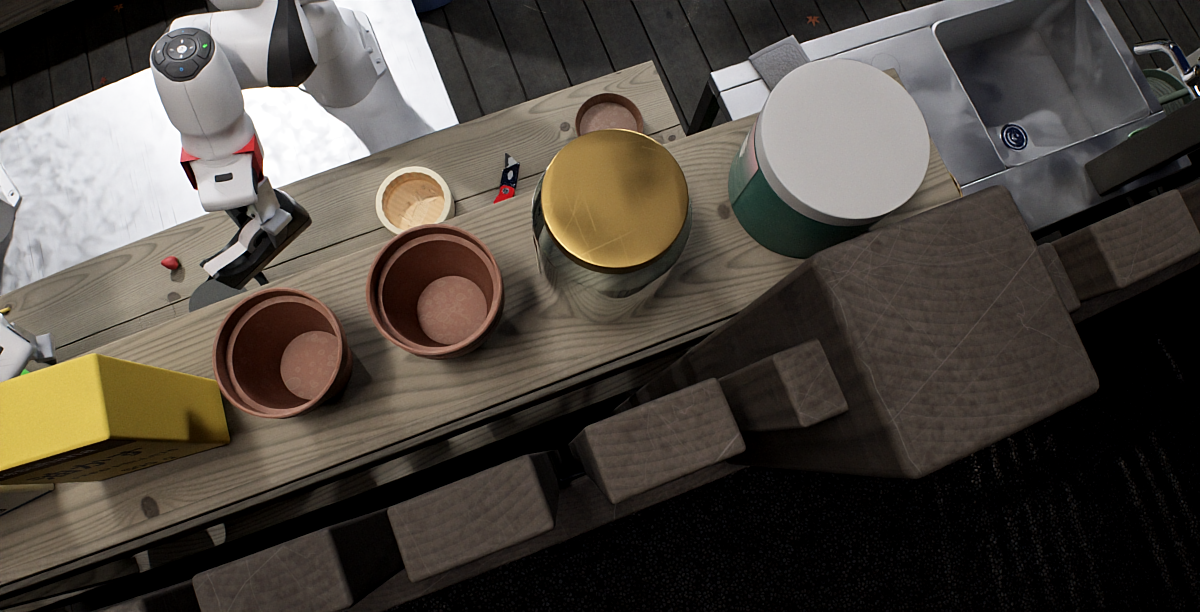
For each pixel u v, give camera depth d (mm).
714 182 551
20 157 1336
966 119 1278
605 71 2152
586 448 234
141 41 2131
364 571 212
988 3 1334
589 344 522
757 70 1277
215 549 1830
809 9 2223
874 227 548
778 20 2209
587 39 2172
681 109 2136
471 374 515
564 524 390
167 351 511
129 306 1136
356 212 1182
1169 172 1275
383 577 228
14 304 1130
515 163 1201
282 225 925
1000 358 191
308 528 1851
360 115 1373
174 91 704
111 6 2156
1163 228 223
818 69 463
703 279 535
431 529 197
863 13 2227
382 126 1370
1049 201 1250
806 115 456
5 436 350
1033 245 199
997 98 1477
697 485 397
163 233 1164
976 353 191
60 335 1122
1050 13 1451
